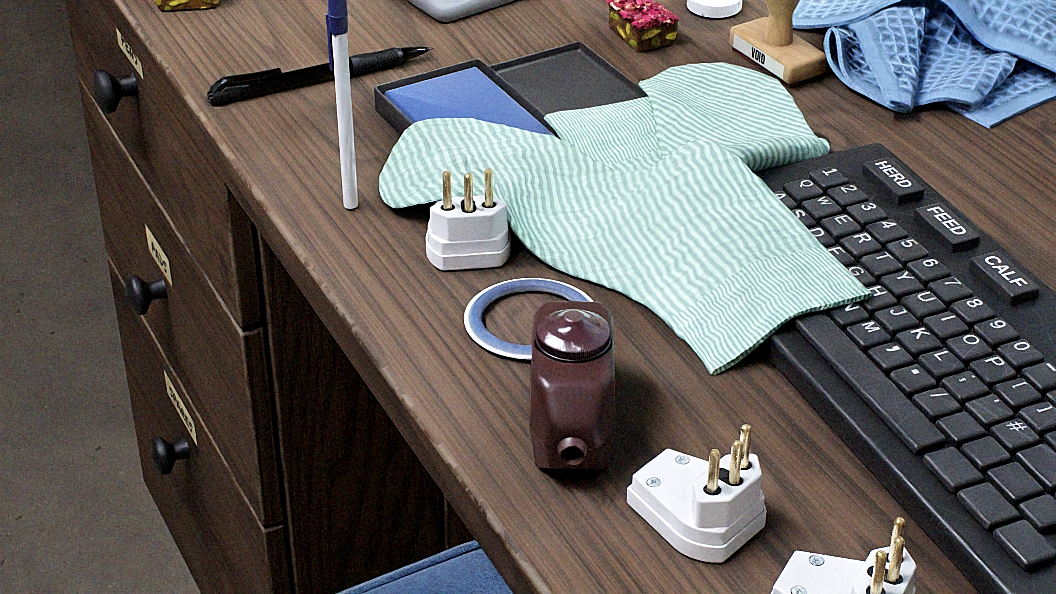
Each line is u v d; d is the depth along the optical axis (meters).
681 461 0.799
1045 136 1.061
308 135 1.062
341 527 1.413
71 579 1.811
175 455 1.563
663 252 0.943
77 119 2.546
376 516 1.424
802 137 1.018
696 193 0.952
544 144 1.017
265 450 1.338
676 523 0.773
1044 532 0.765
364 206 1.000
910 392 0.836
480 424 0.849
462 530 1.478
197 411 1.496
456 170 0.993
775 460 0.828
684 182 0.956
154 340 1.577
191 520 1.650
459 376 0.878
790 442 0.838
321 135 1.062
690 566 0.772
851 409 0.832
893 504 0.804
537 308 0.923
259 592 1.456
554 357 0.806
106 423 2.007
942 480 0.788
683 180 0.957
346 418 1.355
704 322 0.900
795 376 0.863
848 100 1.096
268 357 1.301
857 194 0.970
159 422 1.663
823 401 0.843
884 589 0.715
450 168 0.995
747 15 1.186
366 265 0.954
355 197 0.993
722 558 0.771
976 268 0.917
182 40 1.158
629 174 1.005
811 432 0.844
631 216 0.966
